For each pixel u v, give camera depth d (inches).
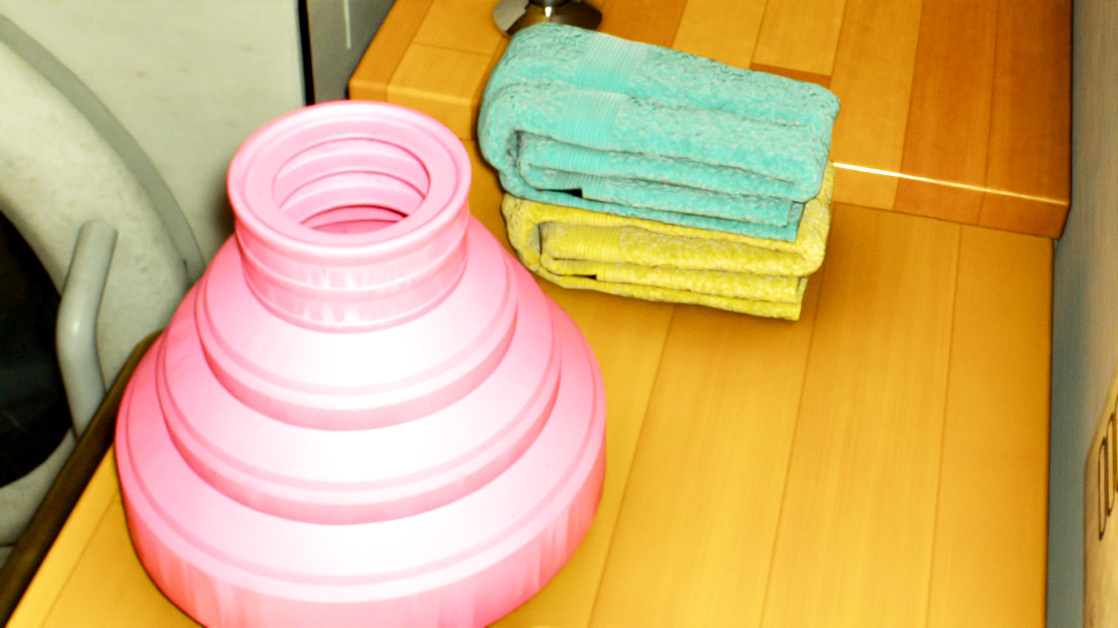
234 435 19.13
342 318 18.83
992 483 24.47
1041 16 35.65
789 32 33.82
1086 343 26.70
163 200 35.90
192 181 35.05
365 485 19.12
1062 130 32.65
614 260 25.57
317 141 19.72
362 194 20.64
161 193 35.78
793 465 24.17
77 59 33.31
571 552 21.50
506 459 20.18
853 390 25.48
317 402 18.87
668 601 22.06
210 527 19.32
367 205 21.75
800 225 25.74
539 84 24.99
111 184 33.99
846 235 28.18
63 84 34.16
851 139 31.46
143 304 35.20
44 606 20.55
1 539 40.33
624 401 24.63
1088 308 27.11
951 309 27.18
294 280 18.51
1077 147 31.87
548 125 24.36
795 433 24.65
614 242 25.59
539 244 26.15
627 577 22.26
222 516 19.33
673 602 22.06
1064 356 28.88
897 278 27.55
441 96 30.67
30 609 20.49
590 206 25.04
